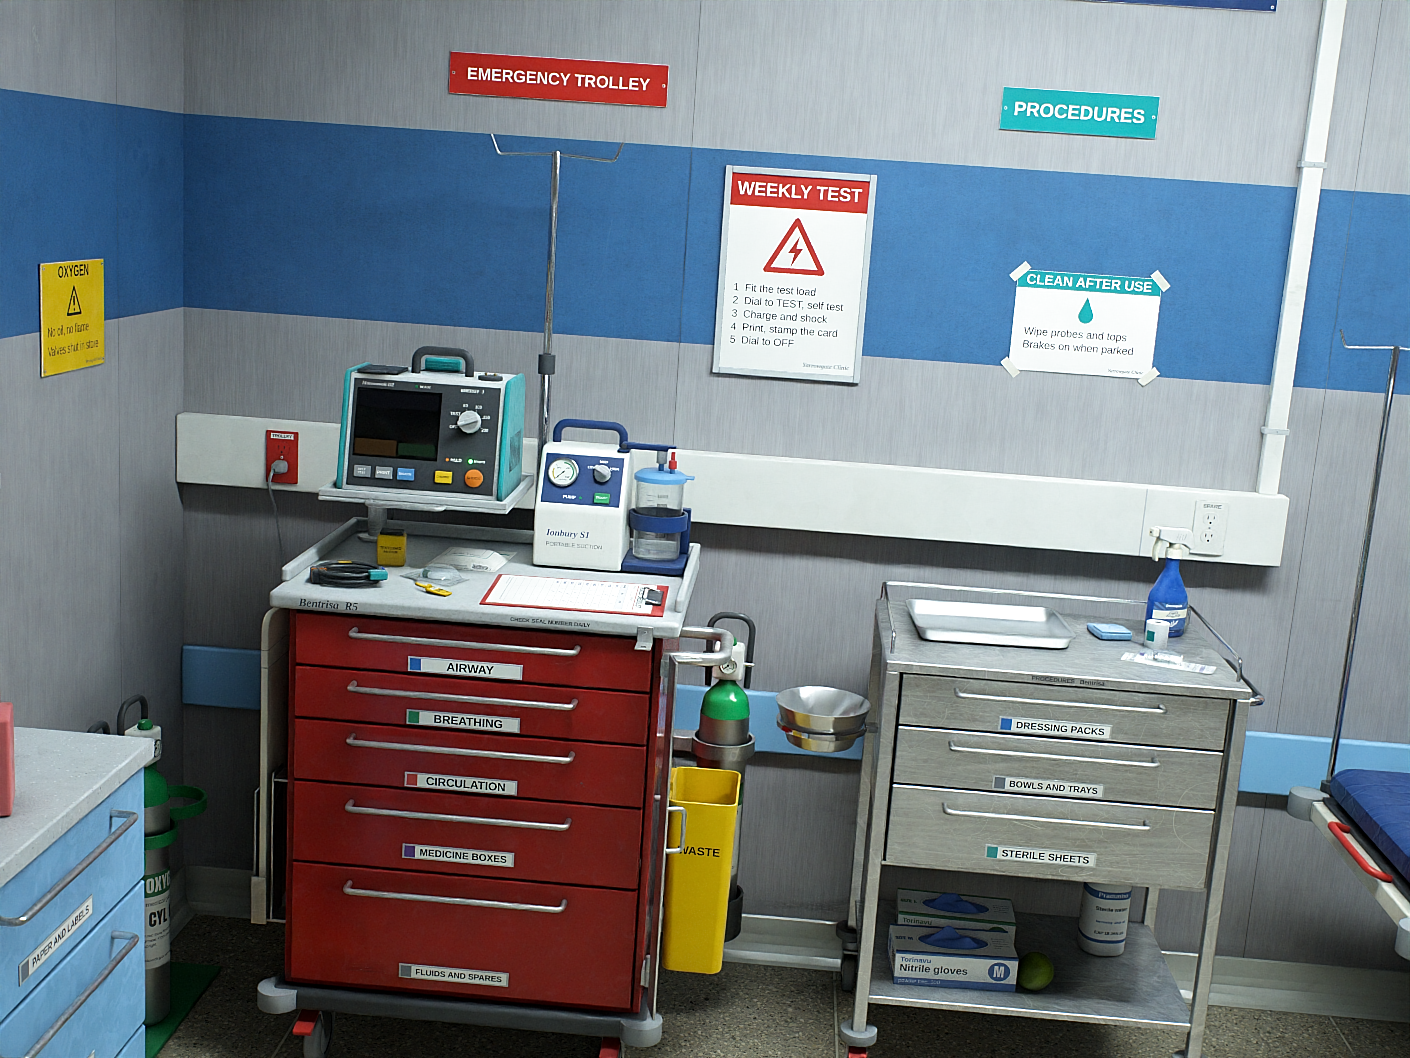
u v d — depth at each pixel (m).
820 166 3.393
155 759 3.172
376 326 3.518
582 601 2.957
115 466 3.242
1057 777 3.017
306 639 2.926
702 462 3.484
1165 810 3.017
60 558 3.026
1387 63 3.283
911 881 3.700
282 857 3.182
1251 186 3.347
